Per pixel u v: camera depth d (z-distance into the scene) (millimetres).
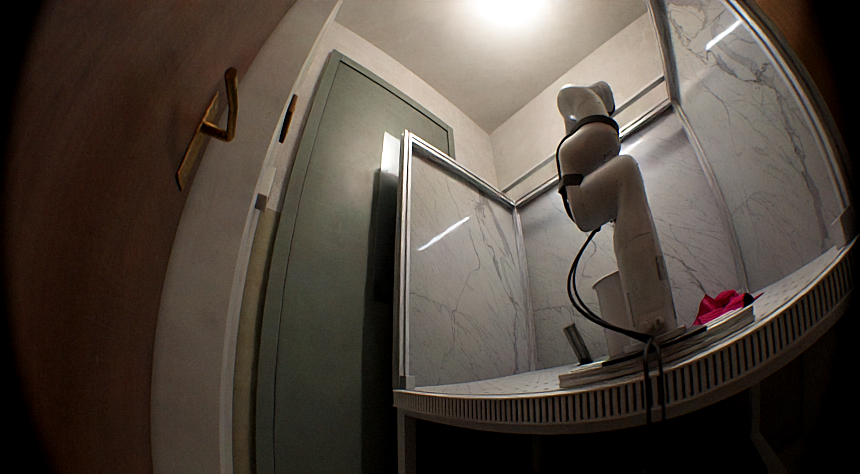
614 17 1164
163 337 200
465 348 1010
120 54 54
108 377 70
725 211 529
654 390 205
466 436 1012
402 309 839
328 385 737
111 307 89
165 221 206
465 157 1802
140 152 119
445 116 1808
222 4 177
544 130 1725
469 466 960
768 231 224
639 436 745
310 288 808
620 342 699
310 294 802
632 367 268
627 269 338
